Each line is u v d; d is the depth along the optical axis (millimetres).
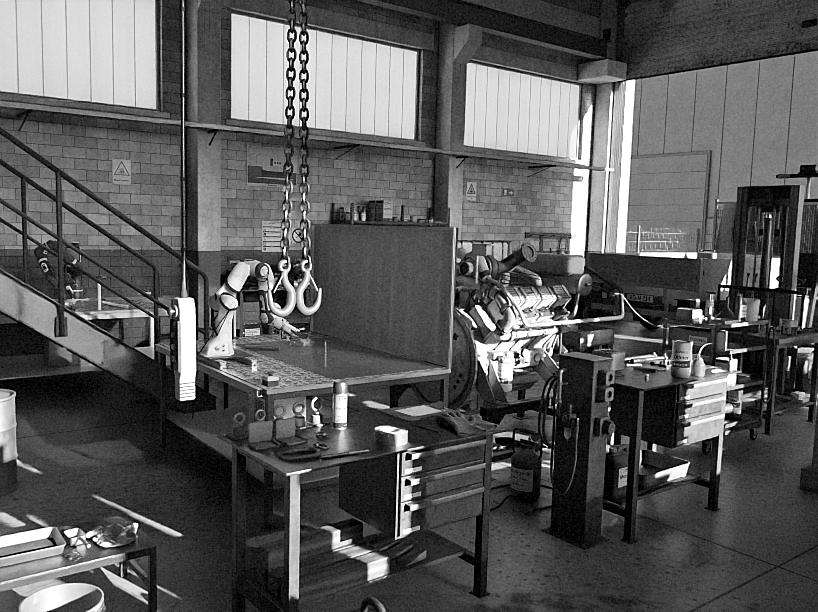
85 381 7864
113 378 8049
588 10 13694
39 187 6351
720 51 12169
